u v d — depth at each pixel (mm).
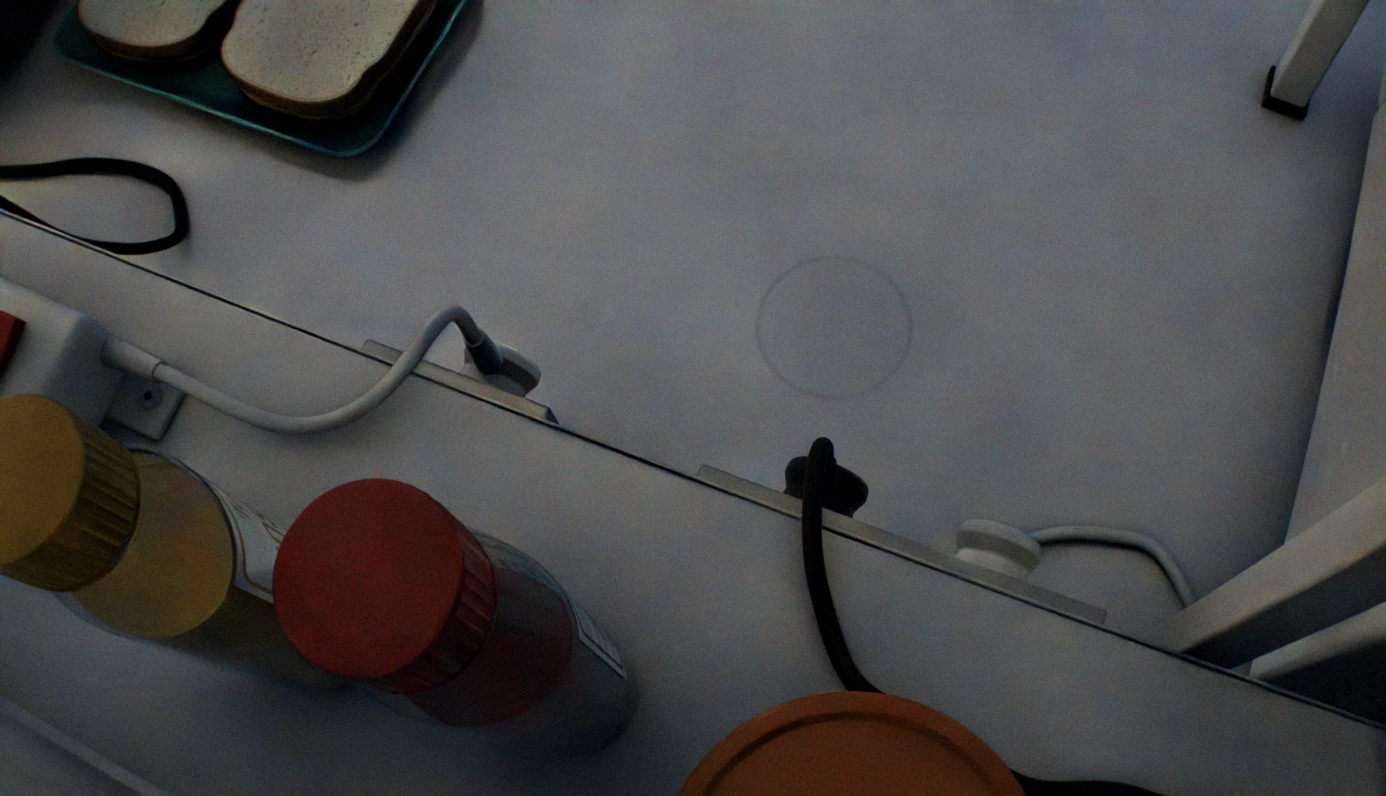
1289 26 615
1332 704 456
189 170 646
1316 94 599
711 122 623
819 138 614
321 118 627
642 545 405
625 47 645
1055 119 606
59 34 677
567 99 637
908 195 598
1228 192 584
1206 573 520
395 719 392
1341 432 474
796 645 389
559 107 635
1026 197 592
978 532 451
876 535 426
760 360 575
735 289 589
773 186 607
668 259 598
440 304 601
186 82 663
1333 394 503
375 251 615
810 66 630
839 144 612
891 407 561
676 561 402
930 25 633
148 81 662
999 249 584
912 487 547
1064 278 575
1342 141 588
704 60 637
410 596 229
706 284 591
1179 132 598
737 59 636
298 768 389
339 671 225
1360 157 584
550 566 406
